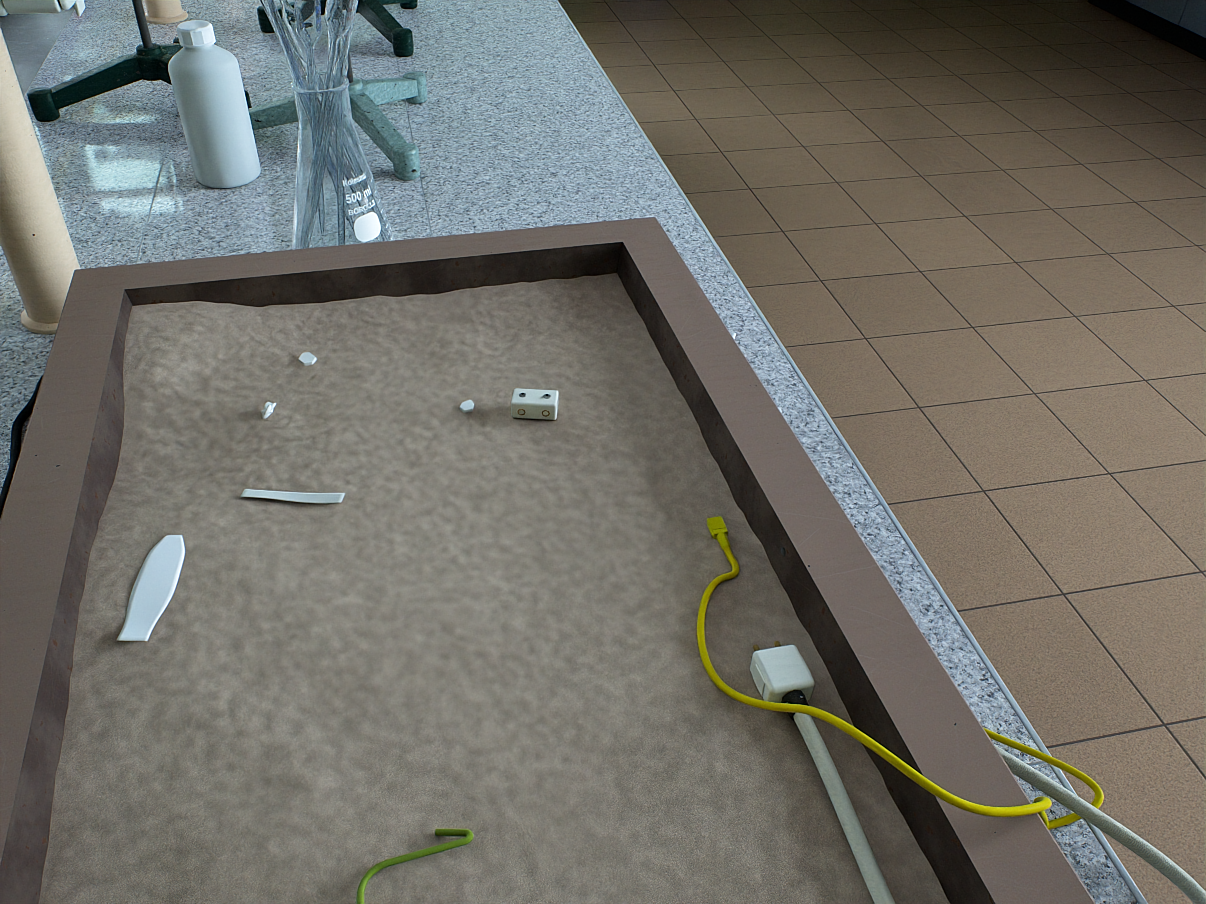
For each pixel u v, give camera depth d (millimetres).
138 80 1352
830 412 2352
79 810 506
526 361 821
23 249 887
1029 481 2177
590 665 586
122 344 797
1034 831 479
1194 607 1904
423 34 1635
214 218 1120
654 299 850
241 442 738
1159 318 2716
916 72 4196
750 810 514
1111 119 3838
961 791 494
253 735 541
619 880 485
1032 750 600
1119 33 4683
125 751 532
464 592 625
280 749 536
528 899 475
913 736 518
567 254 919
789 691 555
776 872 490
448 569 640
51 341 924
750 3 4911
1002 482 2172
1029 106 3923
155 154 1248
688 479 713
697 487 707
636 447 740
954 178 3384
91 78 1320
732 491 704
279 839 495
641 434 751
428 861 490
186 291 853
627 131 1342
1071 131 3734
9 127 829
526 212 1150
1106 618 1877
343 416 759
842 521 642
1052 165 3488
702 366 773
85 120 1325
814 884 487
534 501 693
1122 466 2224
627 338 852
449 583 630
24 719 513
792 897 481
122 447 731
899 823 511
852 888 485
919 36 4573
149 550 637
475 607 616
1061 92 4053
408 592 623
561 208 1160
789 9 4849
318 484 696
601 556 654
